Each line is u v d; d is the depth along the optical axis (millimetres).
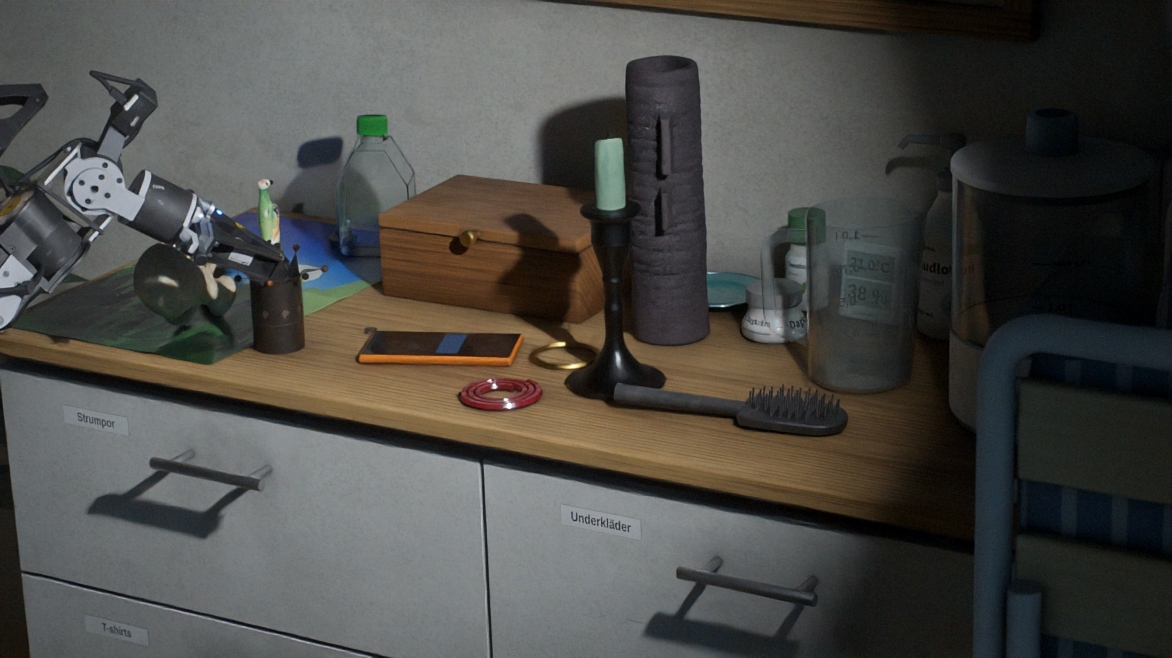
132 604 2942
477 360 2762
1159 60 2699
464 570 2698
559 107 3066
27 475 2962
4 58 3458
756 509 2511
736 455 2525
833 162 2914
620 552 2596
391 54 3158
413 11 3125
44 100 3047
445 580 2714
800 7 2846
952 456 2506
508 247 2885
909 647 2467
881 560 2453
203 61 3299
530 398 2657
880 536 2447
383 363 2779
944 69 2817
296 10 3207
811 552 2488
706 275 2810
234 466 2808
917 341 2793
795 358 2758
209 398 3203
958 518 2383
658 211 2756
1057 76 2757
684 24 2953
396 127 3186
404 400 2683
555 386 2706
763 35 2909
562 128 3072
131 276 3067
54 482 2945
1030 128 2495
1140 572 1566
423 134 3170
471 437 2624
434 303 2951
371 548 2749
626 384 2636
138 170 3404
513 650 2698
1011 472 1589
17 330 2912
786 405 2593
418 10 3121
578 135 3064
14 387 2931
